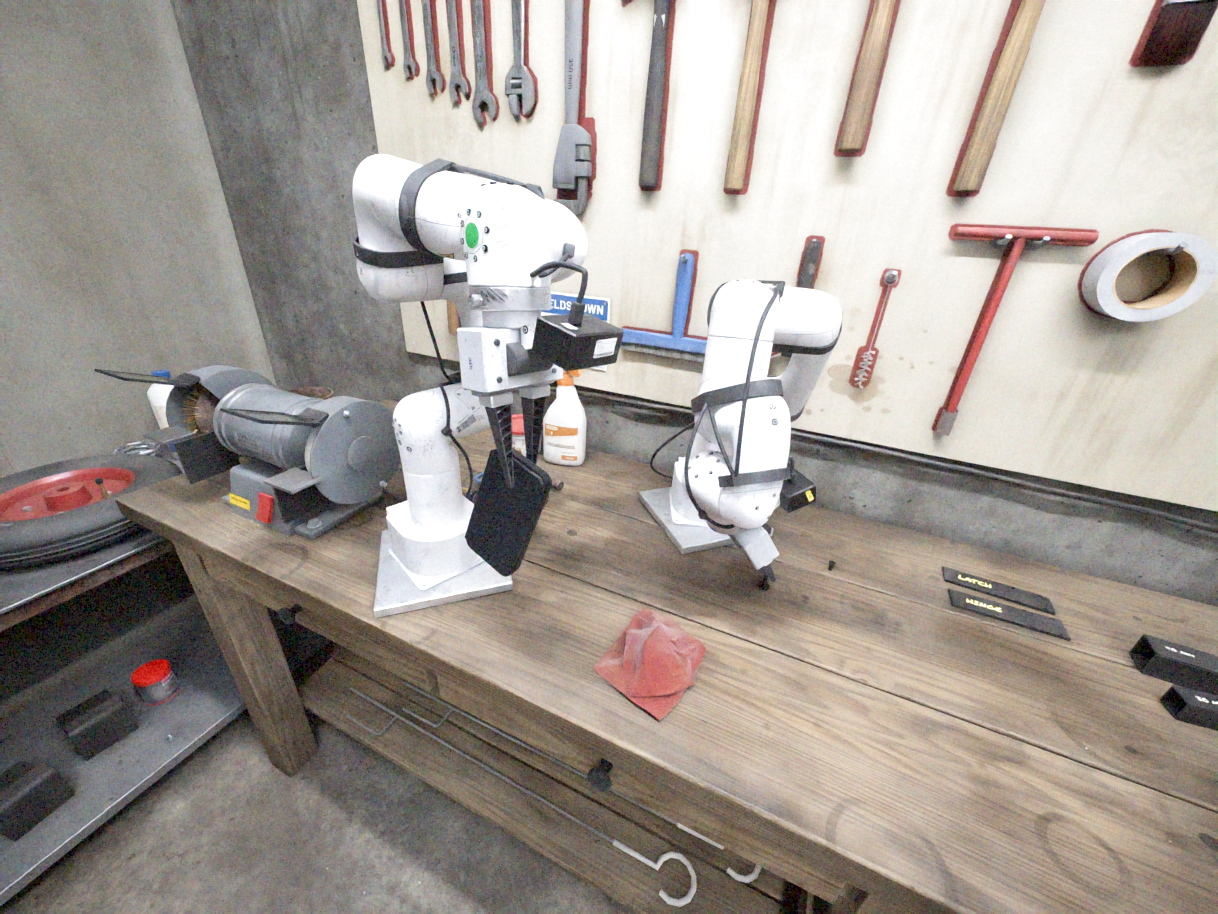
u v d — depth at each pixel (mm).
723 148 808
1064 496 794
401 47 977
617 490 1018
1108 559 823
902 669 634
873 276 789
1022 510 849
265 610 1104
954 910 412
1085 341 710
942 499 897
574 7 797
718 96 783
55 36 1054
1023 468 806
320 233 1298
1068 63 613
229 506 892
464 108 971
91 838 1145
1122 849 457
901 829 463
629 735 533
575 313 382
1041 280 704
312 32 1071
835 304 604
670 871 983
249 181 1334
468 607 694
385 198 483
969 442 825
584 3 811
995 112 633
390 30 973
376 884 1094
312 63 1102
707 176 835
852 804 480
